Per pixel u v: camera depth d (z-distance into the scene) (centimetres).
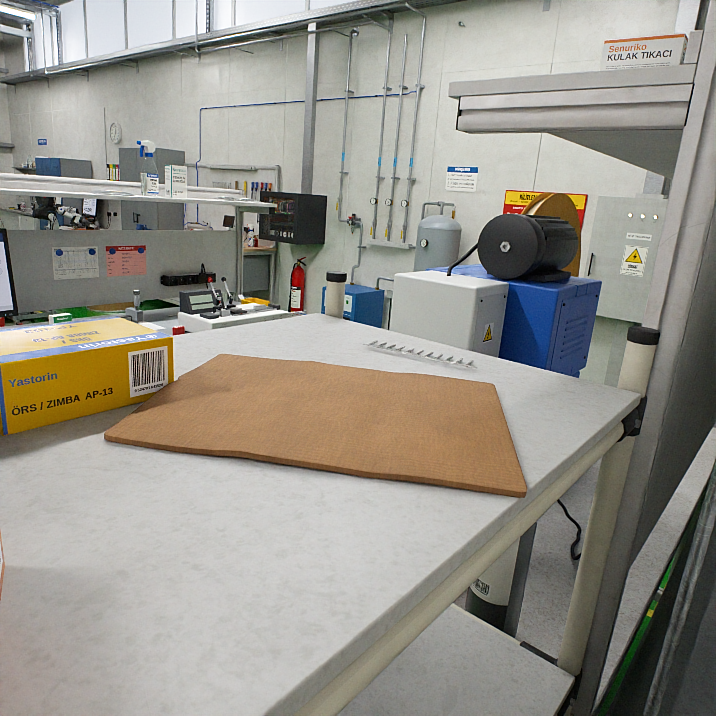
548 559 107.8
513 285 119.4
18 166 1066.7
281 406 43.3
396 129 500.7
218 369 51.7
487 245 122.3
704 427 126.1
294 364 54.9
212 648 20.9
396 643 25.1
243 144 646.4
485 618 82.6
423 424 42.3
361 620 22.9
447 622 72.9
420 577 25.8
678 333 58.4
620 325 405.0
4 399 36.0
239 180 654.8
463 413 45.4
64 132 923.6
